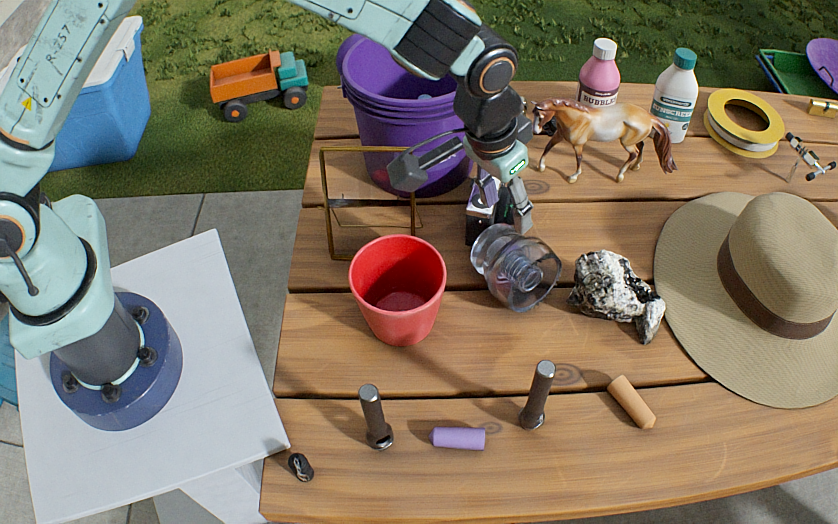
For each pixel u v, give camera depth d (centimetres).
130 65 194.2
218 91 205.7
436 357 69.6
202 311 71.7
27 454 57.9
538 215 83.2
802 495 120.1
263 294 166.1
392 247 69.8
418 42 38.6
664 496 57.3
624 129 78.7
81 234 55.8
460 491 59.2
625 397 63.1
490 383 67.2
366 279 70.0
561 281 76.1
